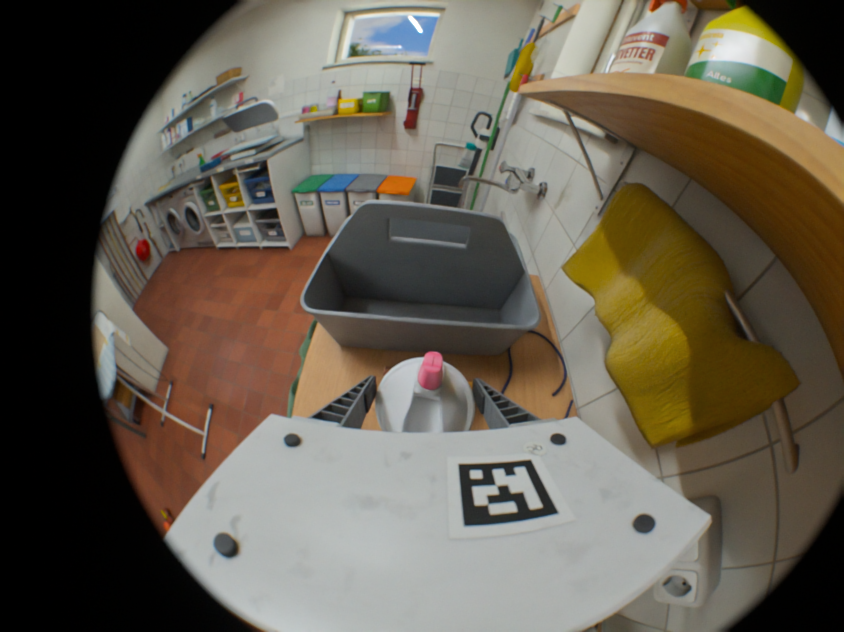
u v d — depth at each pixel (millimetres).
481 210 1160
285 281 1286
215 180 681
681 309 135
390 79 1008
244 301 1049
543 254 586
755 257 111
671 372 143
